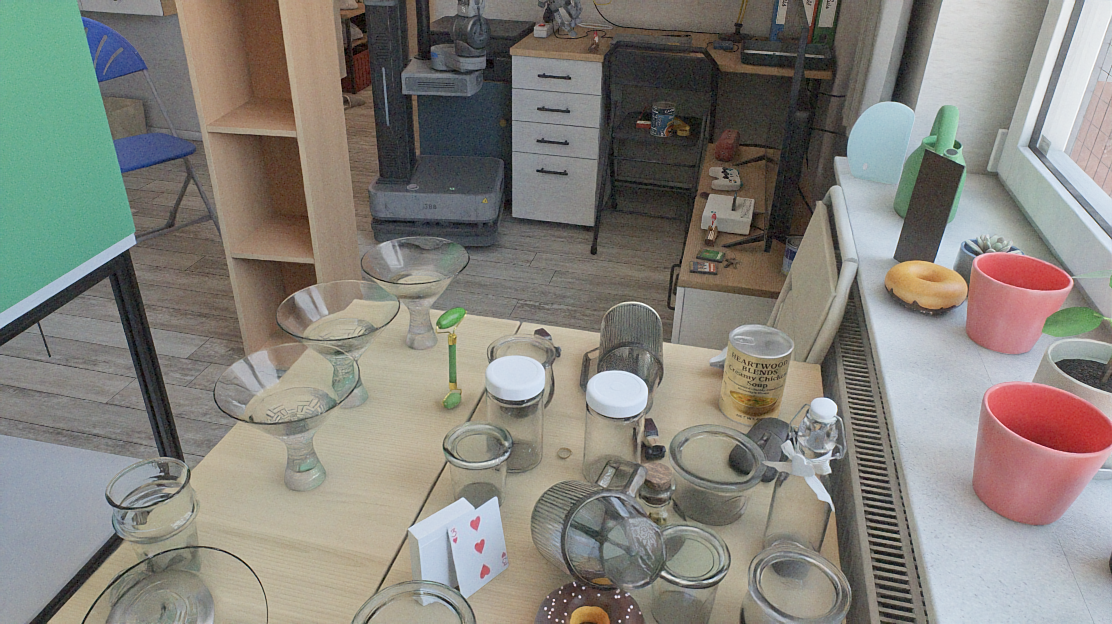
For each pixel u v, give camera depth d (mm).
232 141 2226
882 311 1060
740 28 3288
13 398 2274
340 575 816
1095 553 693
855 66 1703
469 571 790
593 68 3038
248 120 2131
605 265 3106
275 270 2561
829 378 1280
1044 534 711
